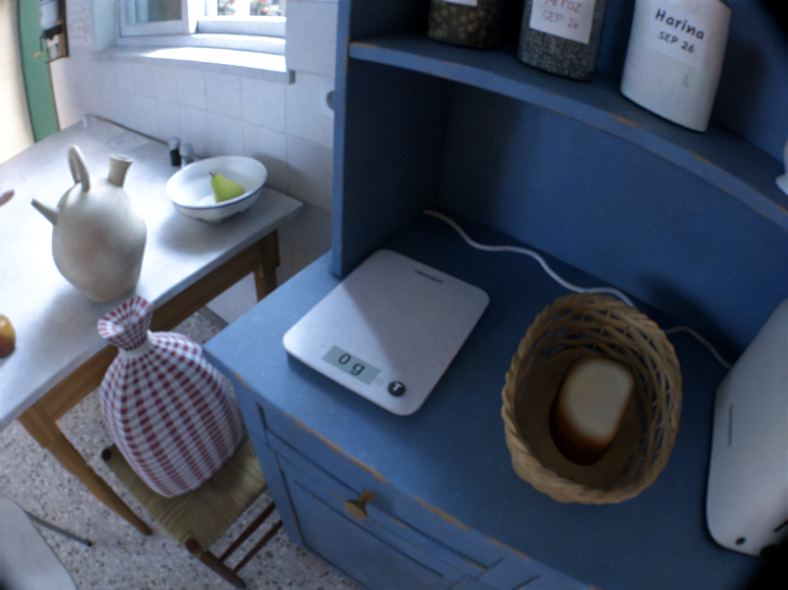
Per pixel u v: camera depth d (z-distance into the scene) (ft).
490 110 1.983
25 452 3.670
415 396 1.454
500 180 2.161
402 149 1.915
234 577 2.818
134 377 1.841
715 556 0.941
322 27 2.338
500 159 2.097
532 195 2.094
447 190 2.387
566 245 2.117
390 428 1.422
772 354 1.053
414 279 1.900
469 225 2.353
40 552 1.802
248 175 3.149
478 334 1.762
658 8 0.841
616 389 1.354
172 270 2.538
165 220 2.939
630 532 1.096
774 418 0.881
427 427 1.431
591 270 2.093
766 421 0.926
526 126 1.918
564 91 1.049
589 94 1.081
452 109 2.101
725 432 1.199
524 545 1.104
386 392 1.461
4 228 2.825
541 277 2.062
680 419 1.433
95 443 4.021
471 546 1.395
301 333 1.634
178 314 2.775
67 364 1.928
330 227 3.242
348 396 1.509
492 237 2.284
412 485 1.267
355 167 1.679
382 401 1.433
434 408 1.490
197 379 2.109
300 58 2.562
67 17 4.255
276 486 2.361
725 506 0.955
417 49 1.251
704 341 1.746
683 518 1.098
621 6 1.314
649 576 0.954
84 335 2.081
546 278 2.059
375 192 1.887
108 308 2.254
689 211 1.602
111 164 2.076
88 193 1.944
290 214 3.095
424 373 1.529
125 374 1.817
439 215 2.353
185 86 3.402
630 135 0.954
